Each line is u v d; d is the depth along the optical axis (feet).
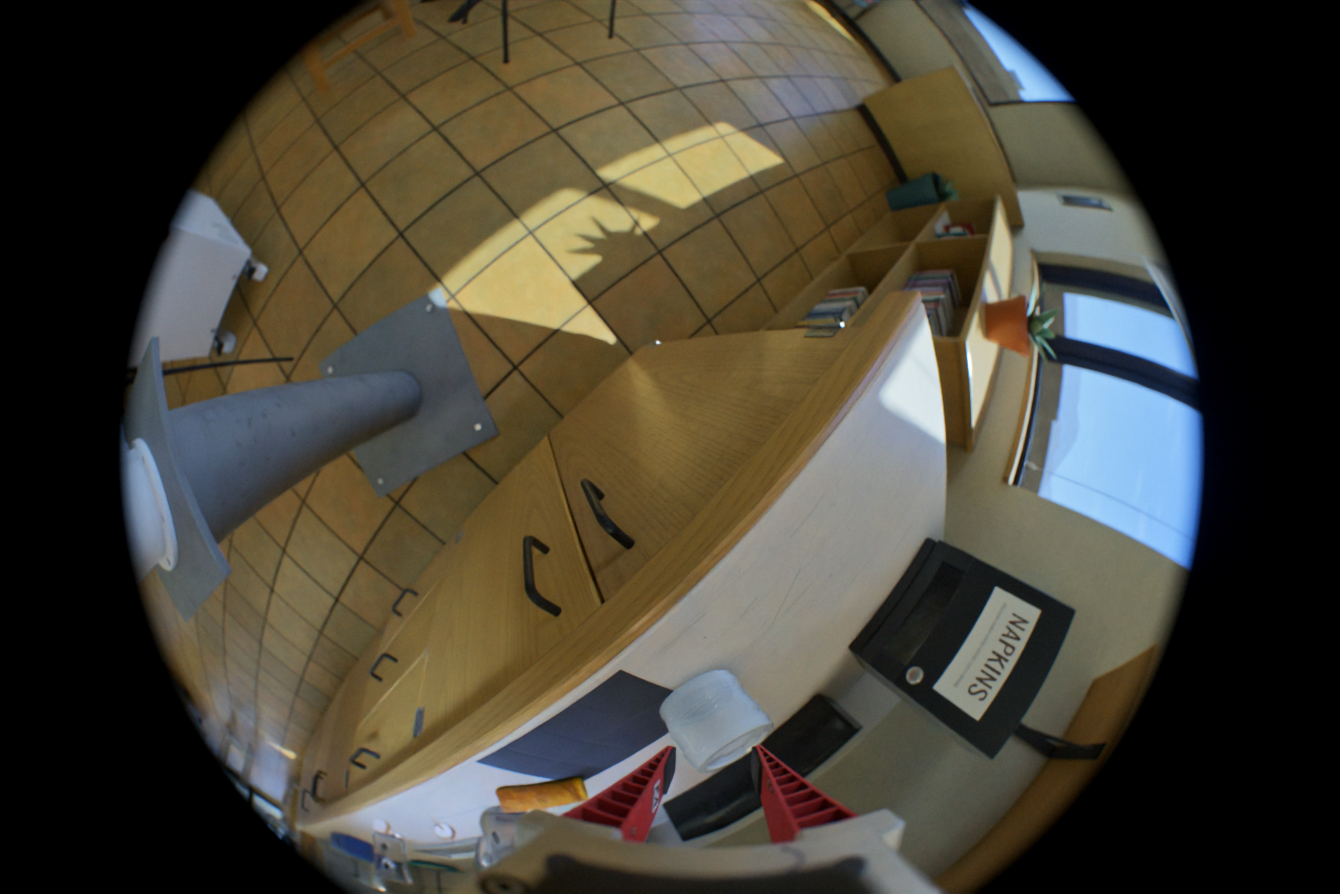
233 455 0.378
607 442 1.675
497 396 2.923
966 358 1.471
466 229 2.309
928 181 3.249
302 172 0.962
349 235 1.716
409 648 1.465
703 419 1.204
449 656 1.088
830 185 3.791
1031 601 0.574
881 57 3.061
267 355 1.546
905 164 3.896
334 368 2.043
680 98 2.551
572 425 2.456
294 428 0.760
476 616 1.205
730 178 3.181
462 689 0.855
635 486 1.163
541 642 0.831
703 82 2.531
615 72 2.125
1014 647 0.530
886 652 0.931
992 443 1.785
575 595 0.908
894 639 1.260
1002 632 0.610
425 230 2.122
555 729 0.555
